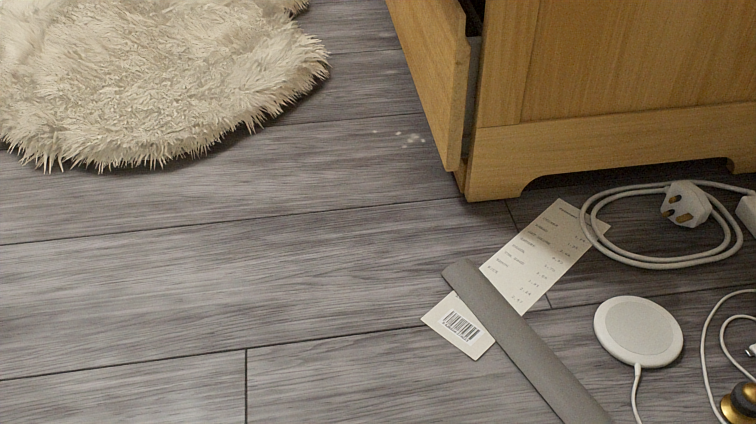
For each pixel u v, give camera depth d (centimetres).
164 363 66.6
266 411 62.7
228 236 79.9
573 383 63.9
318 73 107.6
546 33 70.2
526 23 68.4
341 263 76.7
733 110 80.9
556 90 75.4
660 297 73.2
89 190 86.0
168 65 101.7
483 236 80.1
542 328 70.0
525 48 70.3
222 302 72.4
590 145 81.0
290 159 91.0
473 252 78.1
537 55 71.9
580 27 70.4
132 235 80.0
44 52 103.4
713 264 76.9
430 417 62.3
